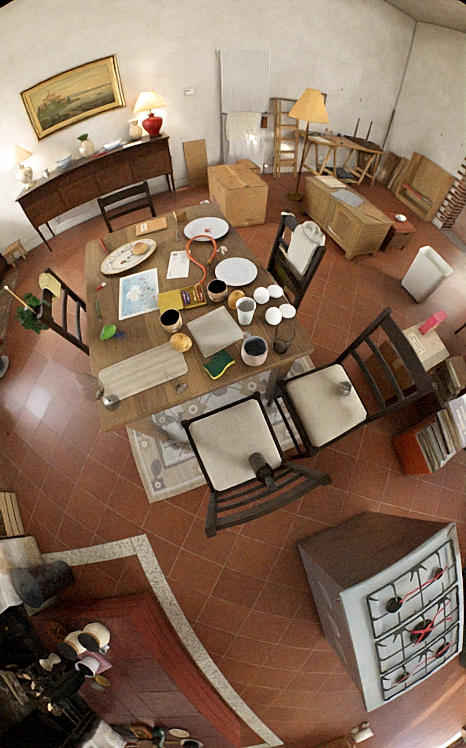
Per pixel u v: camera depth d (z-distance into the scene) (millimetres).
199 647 1019
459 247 2689
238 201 2127
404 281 2111
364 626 518
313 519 1398
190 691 671
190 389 926
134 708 490
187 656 973
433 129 1660
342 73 1421
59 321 1993
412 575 563
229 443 1130
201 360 972
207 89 1601
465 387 1364
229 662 963
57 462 1506
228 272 1144
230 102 1813
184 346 933
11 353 1872
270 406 1678
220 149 2540
